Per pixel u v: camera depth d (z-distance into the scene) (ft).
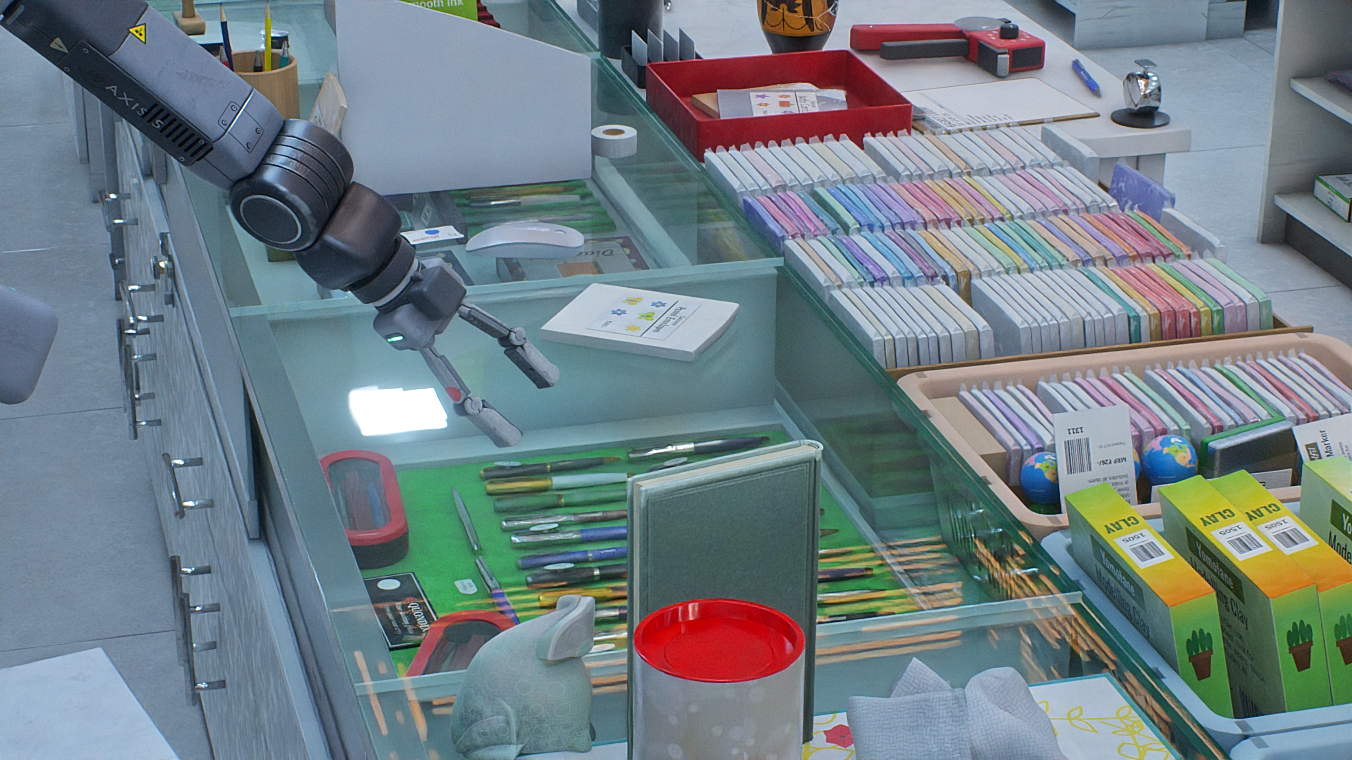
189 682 9.691
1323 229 16.371
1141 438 7.467
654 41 10.605
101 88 5.105
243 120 5.150
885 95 10.074
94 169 17.543
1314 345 8.072
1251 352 8.037
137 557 12.923
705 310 7.987
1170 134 10.080
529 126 9.081
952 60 10.913
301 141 5.212
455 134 9.021
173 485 9.522
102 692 6.817
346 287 5.617
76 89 17.320
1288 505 7.016
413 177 9.039
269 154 5.194
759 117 9.660
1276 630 6.198
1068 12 22.129
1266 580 6.226
